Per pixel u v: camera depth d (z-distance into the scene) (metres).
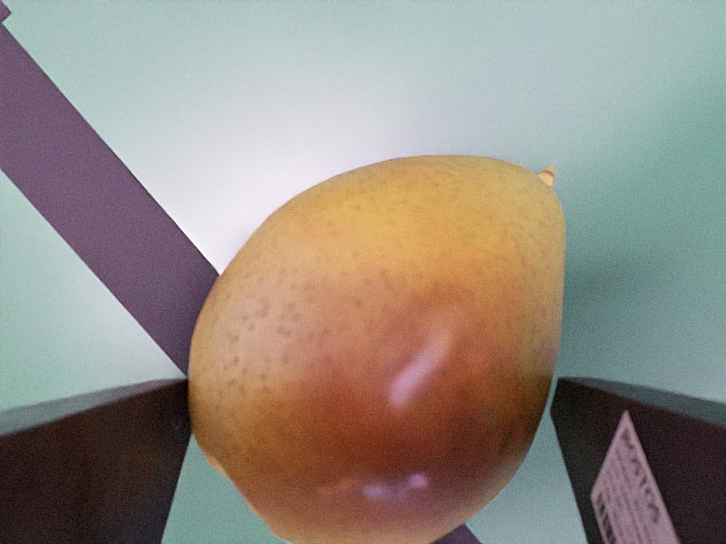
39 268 0.155
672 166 0.148
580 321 0.154
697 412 0.070
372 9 0.144
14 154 0.151
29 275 0.155
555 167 0.148
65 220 0.153
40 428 0.065
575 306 0.153
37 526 0.064
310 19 0.145
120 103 0.149
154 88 0.148
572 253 0.151
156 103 0.148
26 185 0.152
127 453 0.087
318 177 0.150
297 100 0.148
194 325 0.156
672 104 0.146
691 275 0.151
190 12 0.145
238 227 0.152
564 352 0.155
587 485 0.099
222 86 0.147
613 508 0.088
